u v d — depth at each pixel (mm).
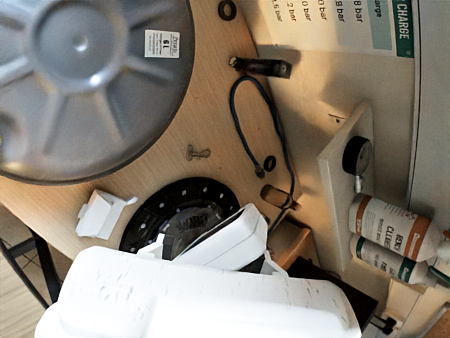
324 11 362
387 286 809
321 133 567
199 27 427
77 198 382
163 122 359
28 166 261
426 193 403
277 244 917
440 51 251
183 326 71
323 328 77
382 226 434
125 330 134
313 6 369
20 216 332
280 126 634
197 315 75
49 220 361
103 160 314
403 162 451
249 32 497
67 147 280
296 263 879
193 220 517
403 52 319
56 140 269
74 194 377
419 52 274
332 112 502
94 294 151
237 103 530
